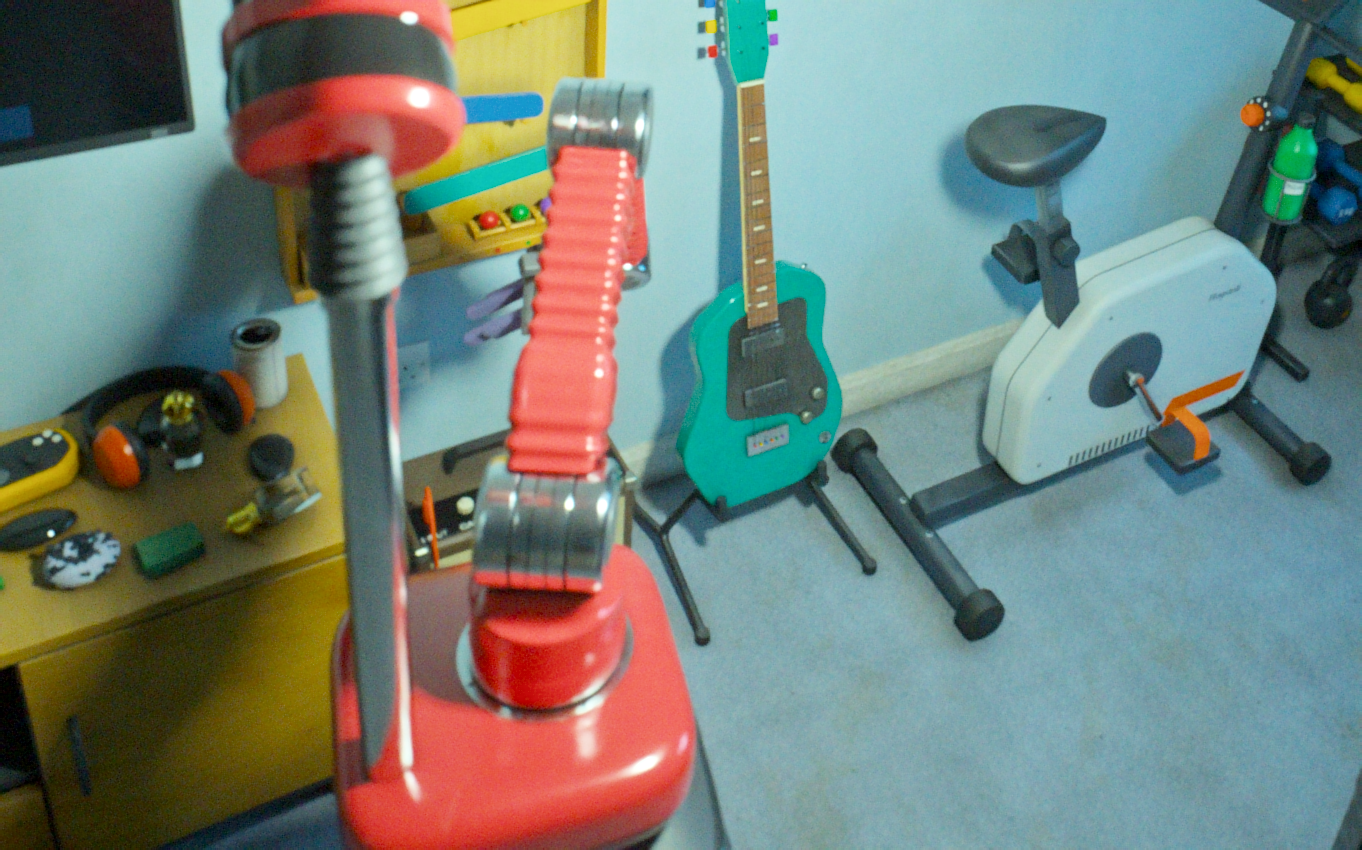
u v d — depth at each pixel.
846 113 2.679
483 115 2.186
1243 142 3.407
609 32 2.320
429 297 2.365
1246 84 3.309
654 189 2.516
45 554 1.872
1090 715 2.493
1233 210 2.823
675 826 1.522
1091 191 3.180
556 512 1.387
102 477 1.990
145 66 1.862
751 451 2.562
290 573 1.925
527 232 2.312
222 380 2.054
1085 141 2.423
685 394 2.785
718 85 2.488
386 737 1.350
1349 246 3.819
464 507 2.272
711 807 1.568
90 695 1.839
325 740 2.094
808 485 2.811
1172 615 2.699
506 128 2.279
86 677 1.823
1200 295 2.809
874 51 2.647
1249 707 2.545
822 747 2.380
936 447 3.002
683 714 1.486
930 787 2.341
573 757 1.422
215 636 1.903
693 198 2.573
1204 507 2.946
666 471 2.830
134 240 2.050
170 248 2.085
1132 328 2.734
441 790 1.376
